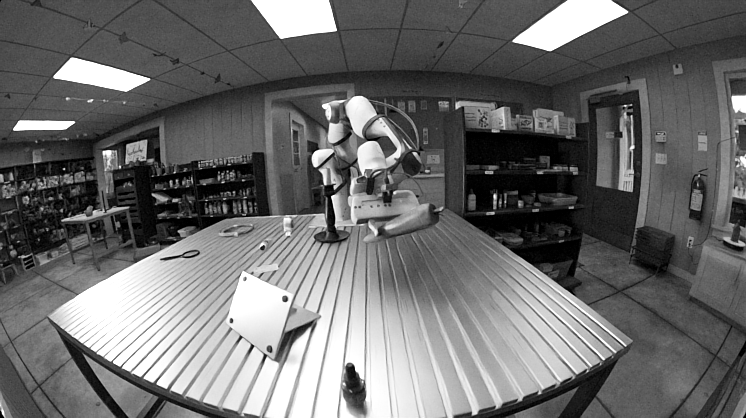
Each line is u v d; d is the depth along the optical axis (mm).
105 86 1527
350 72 3171
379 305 529
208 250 885
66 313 277
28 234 1337
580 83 2506
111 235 3592
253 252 875
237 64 2328
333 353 377
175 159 3323
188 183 3098
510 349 341
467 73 3169
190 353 326
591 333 315
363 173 724
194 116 3198
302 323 439
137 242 3217
